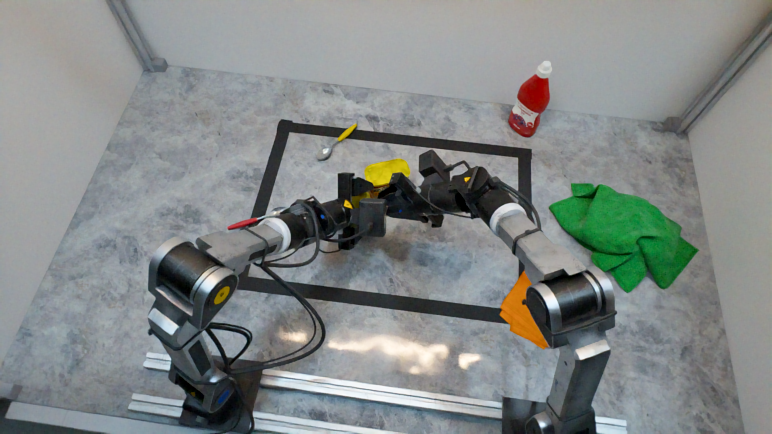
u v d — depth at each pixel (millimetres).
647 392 983
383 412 957
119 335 1017
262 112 1293
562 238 1138
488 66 1214
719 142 1147
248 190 1182
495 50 1168
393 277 1086
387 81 1306
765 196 978
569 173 1222
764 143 999
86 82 1128
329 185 1193
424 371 994
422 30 1145
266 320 1037
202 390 780
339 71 1297
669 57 1119
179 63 1352
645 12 1028
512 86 1261
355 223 924
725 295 1058
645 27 1059
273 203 1167
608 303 627
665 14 1026
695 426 956
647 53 1117
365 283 1079
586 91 1242
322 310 1049
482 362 1005
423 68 1248
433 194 871
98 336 1015
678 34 1064
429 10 1095
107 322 1029
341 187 949
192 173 1202
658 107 1257
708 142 1190
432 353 1011
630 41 1095
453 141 1260
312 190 1186
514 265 1105
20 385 962
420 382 984
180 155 1226
